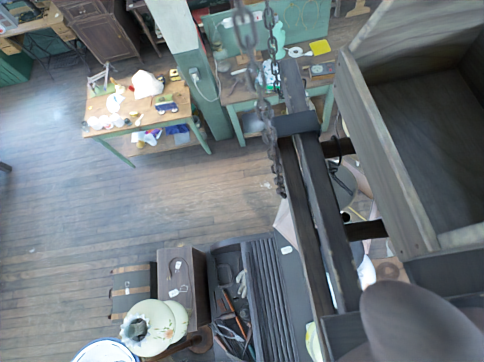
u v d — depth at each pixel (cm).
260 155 291.8
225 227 269.2
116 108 247.5
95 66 384.5
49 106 370.3
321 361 114.1
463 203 39.1
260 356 133.7
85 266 277.9
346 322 35.3
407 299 26.1
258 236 157.5
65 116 358.7
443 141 42.8
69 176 322.3
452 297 34.7
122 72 371.5
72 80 381.7
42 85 387.9
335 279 39.6
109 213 295.7
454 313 25.2
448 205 39.3
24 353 256.1
